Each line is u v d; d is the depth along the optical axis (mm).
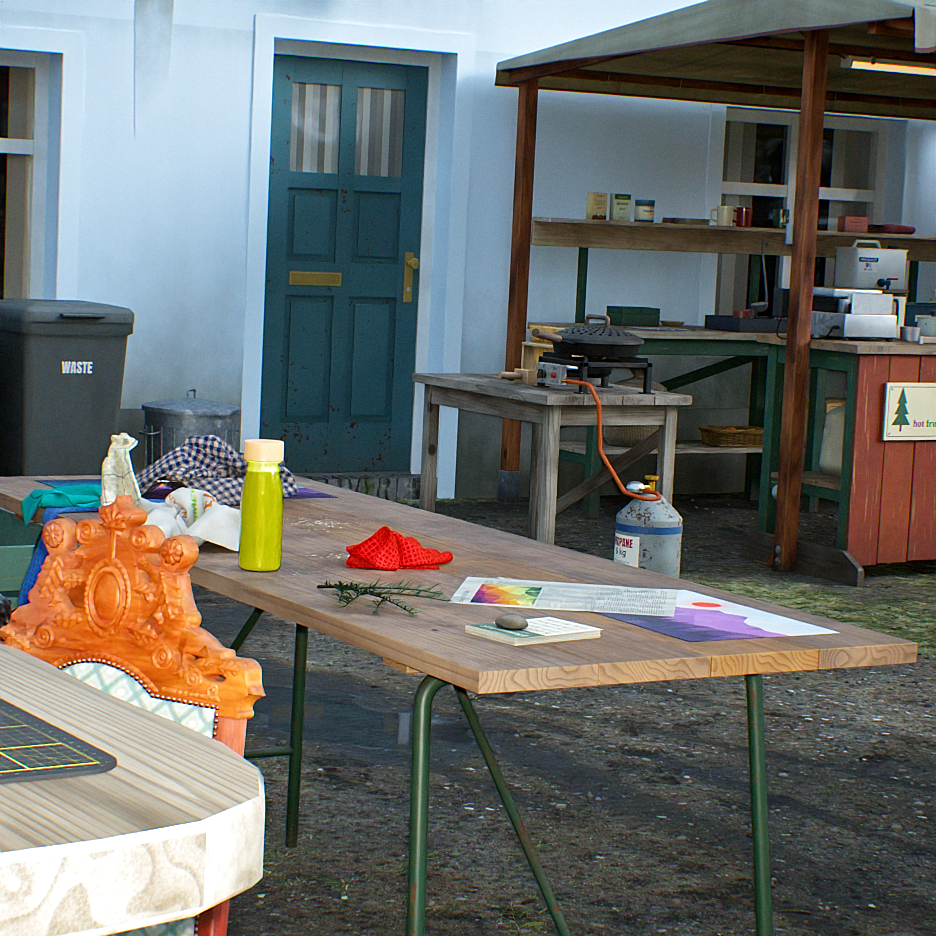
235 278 10304
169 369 10198
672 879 4774
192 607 2706
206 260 10225
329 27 10382
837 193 12113
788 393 9079
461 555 3864
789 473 9090
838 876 4855
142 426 10161
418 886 3148
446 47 10687
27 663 1588
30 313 9276
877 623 8038
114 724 1416
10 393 9491
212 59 10130
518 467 10913
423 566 3701
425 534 4096
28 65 9882
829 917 4561
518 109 10755
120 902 1170
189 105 10101
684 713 6403
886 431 8954
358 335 10816
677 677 3043
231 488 4380
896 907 4649
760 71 10870
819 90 8946
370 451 10914
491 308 10976
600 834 5098
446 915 4455
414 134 10834
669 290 11470
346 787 5405
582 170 11138
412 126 10824
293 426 10699
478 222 10887
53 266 9920
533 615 3314
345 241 10721
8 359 9486
